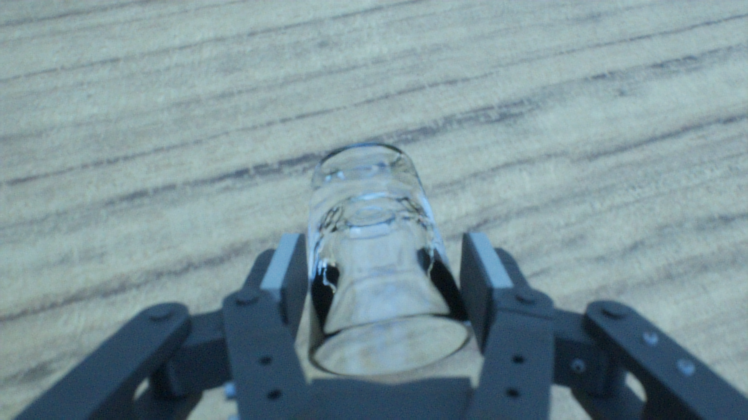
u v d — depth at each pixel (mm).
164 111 315
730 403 83
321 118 324
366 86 337
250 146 311
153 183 295
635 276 298
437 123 330
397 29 361
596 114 345
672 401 86
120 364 92
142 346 97
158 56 332
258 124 318
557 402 264
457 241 297
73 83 318
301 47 346
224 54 338
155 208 288
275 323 104
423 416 81
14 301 260
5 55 322
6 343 252
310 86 333
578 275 295
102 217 283
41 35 331
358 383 90
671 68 369
